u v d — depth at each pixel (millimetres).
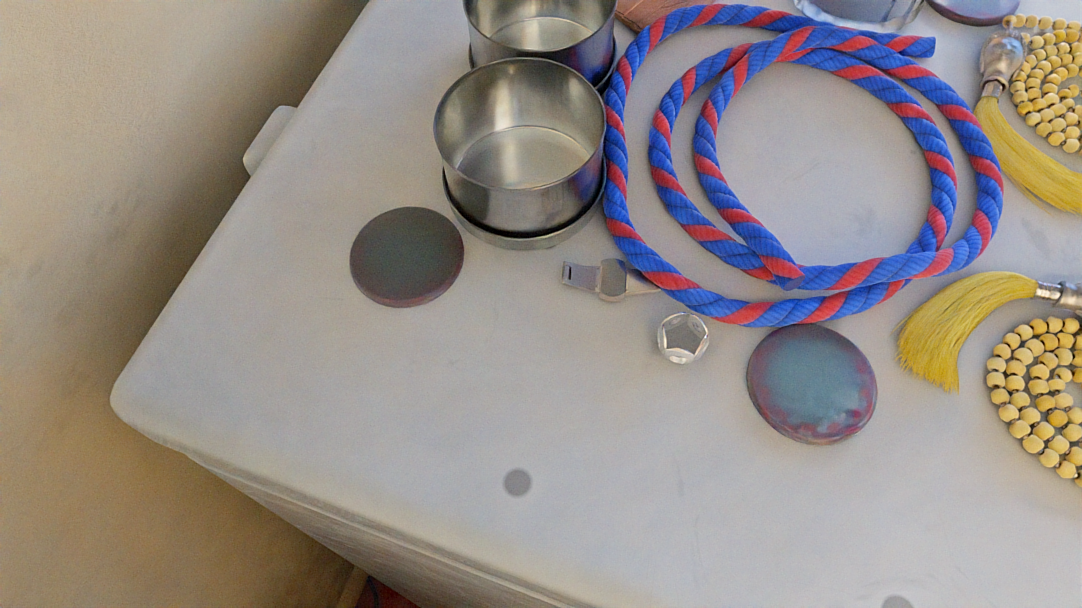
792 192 397
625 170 394
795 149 410
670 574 310
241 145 541
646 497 325
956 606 301
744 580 308
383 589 1113
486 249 386
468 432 341
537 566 316
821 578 307
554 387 350
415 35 458
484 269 380
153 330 372
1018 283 358
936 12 455
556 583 316
